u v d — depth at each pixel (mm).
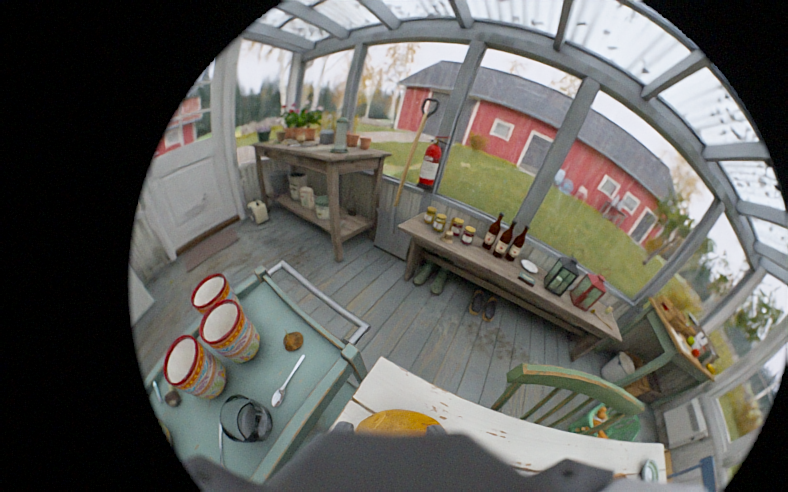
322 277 1110
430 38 563
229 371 154
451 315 1279
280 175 1177
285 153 803
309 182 1564
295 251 1165
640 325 1242
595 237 4759
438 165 1123
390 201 1416
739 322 1757
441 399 262
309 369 242
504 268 1105
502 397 322
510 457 213
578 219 5317
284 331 263
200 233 693
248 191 1074
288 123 955
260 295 281
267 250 1046
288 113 906
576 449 235
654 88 309
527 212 1126
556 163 882
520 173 7362
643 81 368
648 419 976
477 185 4206
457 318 1277
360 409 208
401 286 1318
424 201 1321
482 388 952
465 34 508
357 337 308
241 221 1104
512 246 1132
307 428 179
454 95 802
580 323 1069
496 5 300
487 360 1102
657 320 926
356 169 964
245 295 259
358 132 6566
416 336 1070
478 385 960
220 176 694
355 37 535
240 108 16999
